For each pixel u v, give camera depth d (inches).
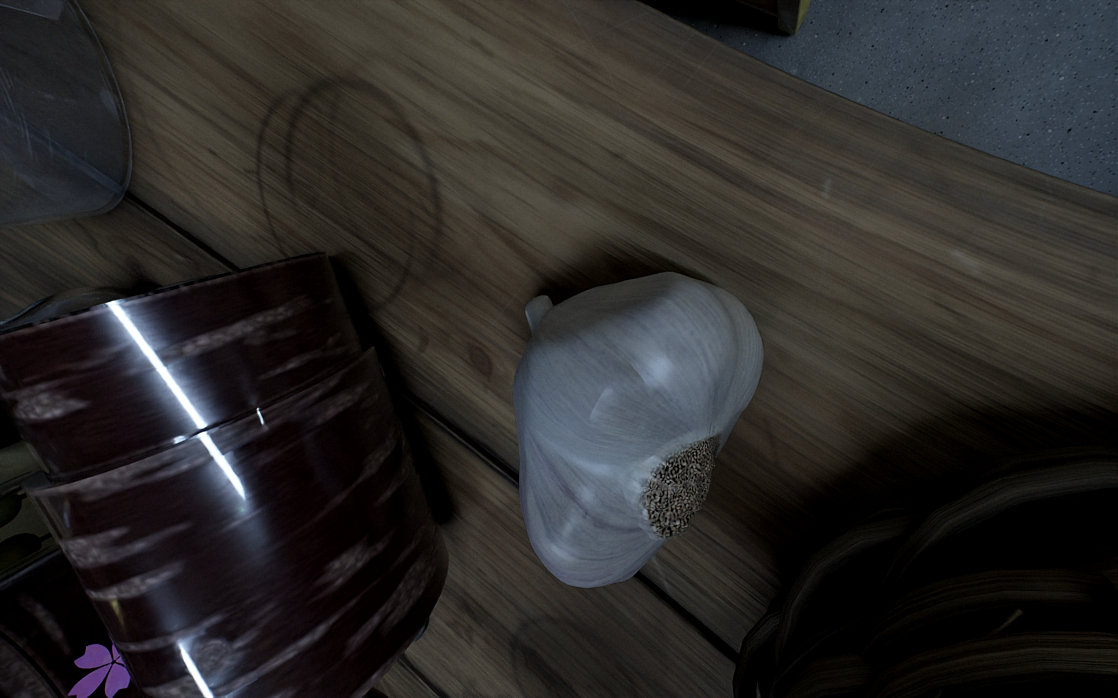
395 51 5.45
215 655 4.86
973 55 29.06
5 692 6.24
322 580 5.11
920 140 3.87
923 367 4.32
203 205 7.58
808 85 4.03
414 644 8.99
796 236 4.37
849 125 4.00
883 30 30.04
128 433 4.52
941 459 4.49
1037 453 3.78
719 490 5.47
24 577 6.93
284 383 5.01
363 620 5.38
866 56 30.61
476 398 6.58
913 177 3.95
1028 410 4.15
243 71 6.43
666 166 4.63
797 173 4.22
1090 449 3.70
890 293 4.24
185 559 4.66
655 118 4.54
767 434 5.04
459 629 8.31
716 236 4.64
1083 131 28.56
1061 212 3.73
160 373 4.50
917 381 4.37
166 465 4.49
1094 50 27.67
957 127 30.09
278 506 4.86
